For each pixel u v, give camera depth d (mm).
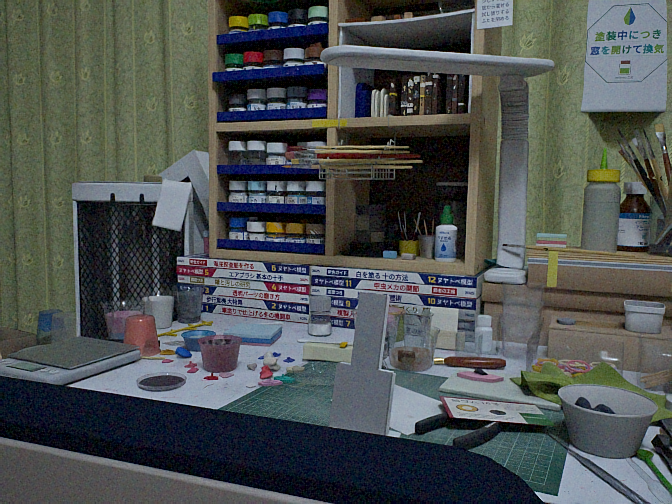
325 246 913
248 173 955
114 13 1390
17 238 1574
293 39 919
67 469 328
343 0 888
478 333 768
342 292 893
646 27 962
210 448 302
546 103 1065
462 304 822
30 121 1568
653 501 395
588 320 768
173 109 1348
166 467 310
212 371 661
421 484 267
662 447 461
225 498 294
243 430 305
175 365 688
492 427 487
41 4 1480
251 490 290
